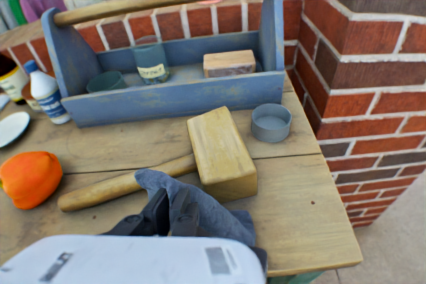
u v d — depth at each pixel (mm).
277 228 271
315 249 250
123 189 298
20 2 627
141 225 122
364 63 361
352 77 382
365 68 368
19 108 515
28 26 620
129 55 505
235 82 374
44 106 410
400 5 284
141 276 66
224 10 491
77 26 515
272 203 293
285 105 417
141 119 425
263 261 97
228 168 261
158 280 64
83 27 502
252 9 490
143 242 88
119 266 70
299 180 312
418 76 377
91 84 438
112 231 110
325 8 377
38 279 61
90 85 436
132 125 423
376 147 533
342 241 252
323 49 411
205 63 474
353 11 297
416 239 893
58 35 363
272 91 392
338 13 337
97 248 82
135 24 506
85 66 448
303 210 283
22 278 61
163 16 495
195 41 490
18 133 442
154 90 378
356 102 424
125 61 515
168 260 75
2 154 410
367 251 899
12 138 434
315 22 428
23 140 431
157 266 71
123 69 531
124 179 300
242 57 476
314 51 457
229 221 212
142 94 383
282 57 363
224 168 262
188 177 333
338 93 412
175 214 129
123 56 506
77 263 71
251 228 264
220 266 72
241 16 502
